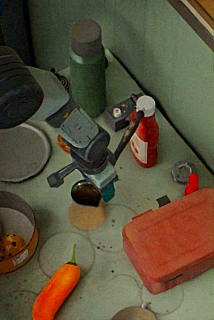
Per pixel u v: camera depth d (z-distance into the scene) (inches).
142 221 68.38
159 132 77.03
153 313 67.99
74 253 67.57
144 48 75.40
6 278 68.25
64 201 72.39
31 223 70.65
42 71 52.74
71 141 58.36
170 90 75.25
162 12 68.47
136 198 73.26
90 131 59.42
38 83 49.58
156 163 75.30
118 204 72.78
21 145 74.51
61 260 69.55
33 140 74.95
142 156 73.23
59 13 90.16
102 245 70.63
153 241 67.56
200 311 68.49
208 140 73.74
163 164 75.32
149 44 74.00
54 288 66.19
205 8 60.94
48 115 53.14
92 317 67.30
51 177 64.34
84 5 82.63
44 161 73.72
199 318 68.18
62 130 56.10
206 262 68.67
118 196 73.18
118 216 72.18
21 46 102.60
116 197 73.11
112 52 82.68
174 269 66.51
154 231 68.03
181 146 76.49
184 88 72.44
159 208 69.19
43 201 72.19
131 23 75.02
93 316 67.35
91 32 68.54
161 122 77.62
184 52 68.79
